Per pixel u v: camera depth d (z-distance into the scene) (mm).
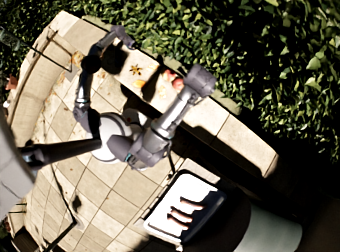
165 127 280
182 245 426
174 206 440
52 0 716
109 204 1197
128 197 1228
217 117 822
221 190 462
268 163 817
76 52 1343
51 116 1240
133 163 419
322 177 820
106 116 526
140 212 1216
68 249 947
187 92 271
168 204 439
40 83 1050
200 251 323
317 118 492
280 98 548
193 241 402
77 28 823
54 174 1160
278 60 427
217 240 319
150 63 829
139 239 1161
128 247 1123
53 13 828
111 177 1239
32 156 170
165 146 328
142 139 308
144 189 1254
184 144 1329
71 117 1267
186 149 1326
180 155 1321
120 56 802
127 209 1208
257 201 382
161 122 281
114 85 1344
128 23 858
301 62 311
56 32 805
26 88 850
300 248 552
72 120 1265
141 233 1176
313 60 246
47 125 1221
